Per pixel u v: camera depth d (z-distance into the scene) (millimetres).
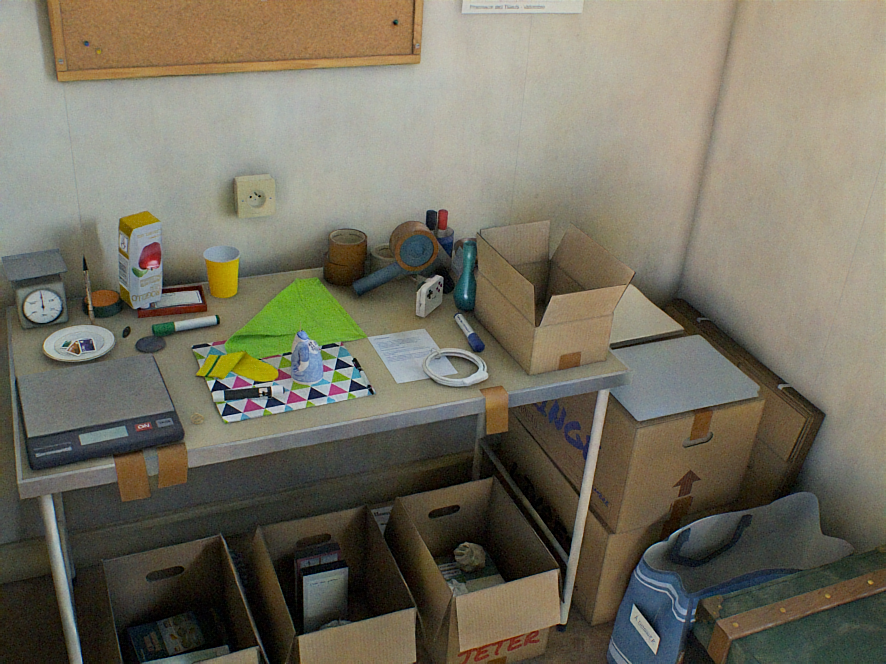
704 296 2660
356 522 2307
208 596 2247
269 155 2102
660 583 2074
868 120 2048
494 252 1934
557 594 2159
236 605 2102
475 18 2128
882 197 2043
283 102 2056
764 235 2401
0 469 2224
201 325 1984
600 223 2544
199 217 2110
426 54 2126
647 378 2185
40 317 1939
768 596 1815
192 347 1919
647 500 2201
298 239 2229
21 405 1679
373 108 2141
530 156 2360
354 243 2148
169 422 1660
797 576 1866
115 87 1909
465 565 2377
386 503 2715
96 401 1694
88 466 1593
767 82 2313
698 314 2675
